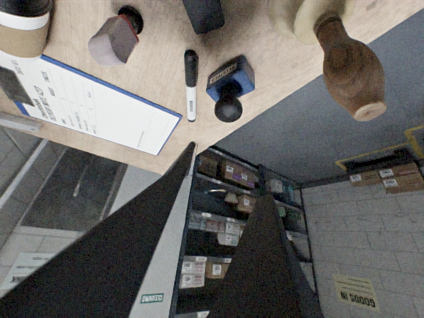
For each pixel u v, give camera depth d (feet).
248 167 7.620
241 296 0.282
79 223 4.631
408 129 5.116
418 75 3.635
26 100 1.090
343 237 7.517
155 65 0.807
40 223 4.197
